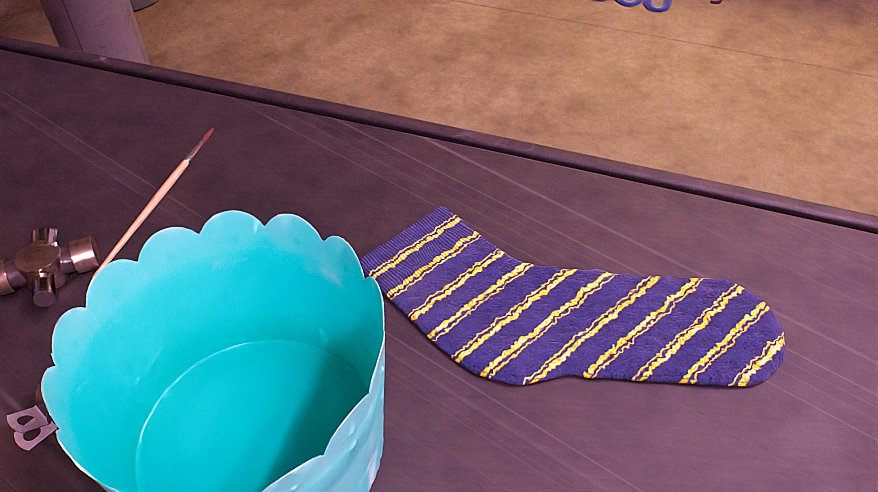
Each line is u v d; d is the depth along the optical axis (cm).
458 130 73.3
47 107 75.9
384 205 67.2
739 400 55.0
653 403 54.9
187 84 78.7
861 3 246.8
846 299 60.6
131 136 73.1
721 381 55.3
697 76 222.7
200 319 54.8
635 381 56.1
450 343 57.3
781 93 217.8
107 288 47.6
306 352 57.5
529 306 59.4
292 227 50.2
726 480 51.2
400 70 224.9
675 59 227.8
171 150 71.8
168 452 52.5
